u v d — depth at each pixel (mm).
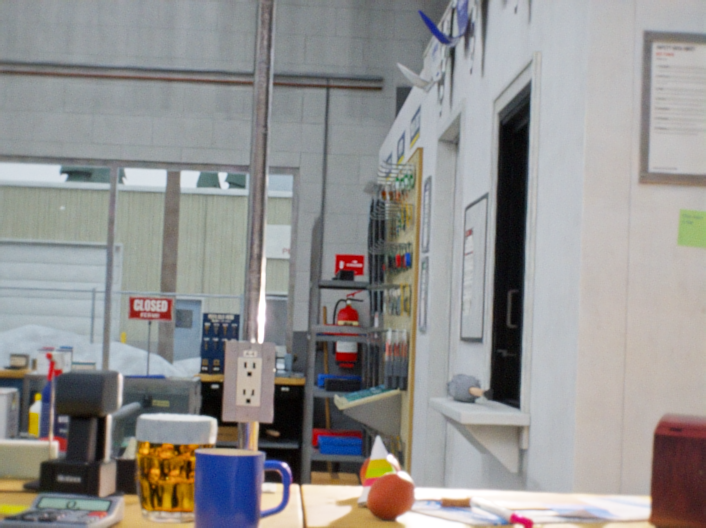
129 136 10351
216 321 10235
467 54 5380
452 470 5303
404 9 10478
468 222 5043
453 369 5320
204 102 10385
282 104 10409
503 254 4397
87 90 10352
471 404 4125
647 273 3173
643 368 3163
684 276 3176
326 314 9670
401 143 8326
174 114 10372
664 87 3187
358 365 10350
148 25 10392
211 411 10240
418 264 6957
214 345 10227
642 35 3188
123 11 10388
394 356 6998
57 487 1949
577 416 3152
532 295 3733
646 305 3169
